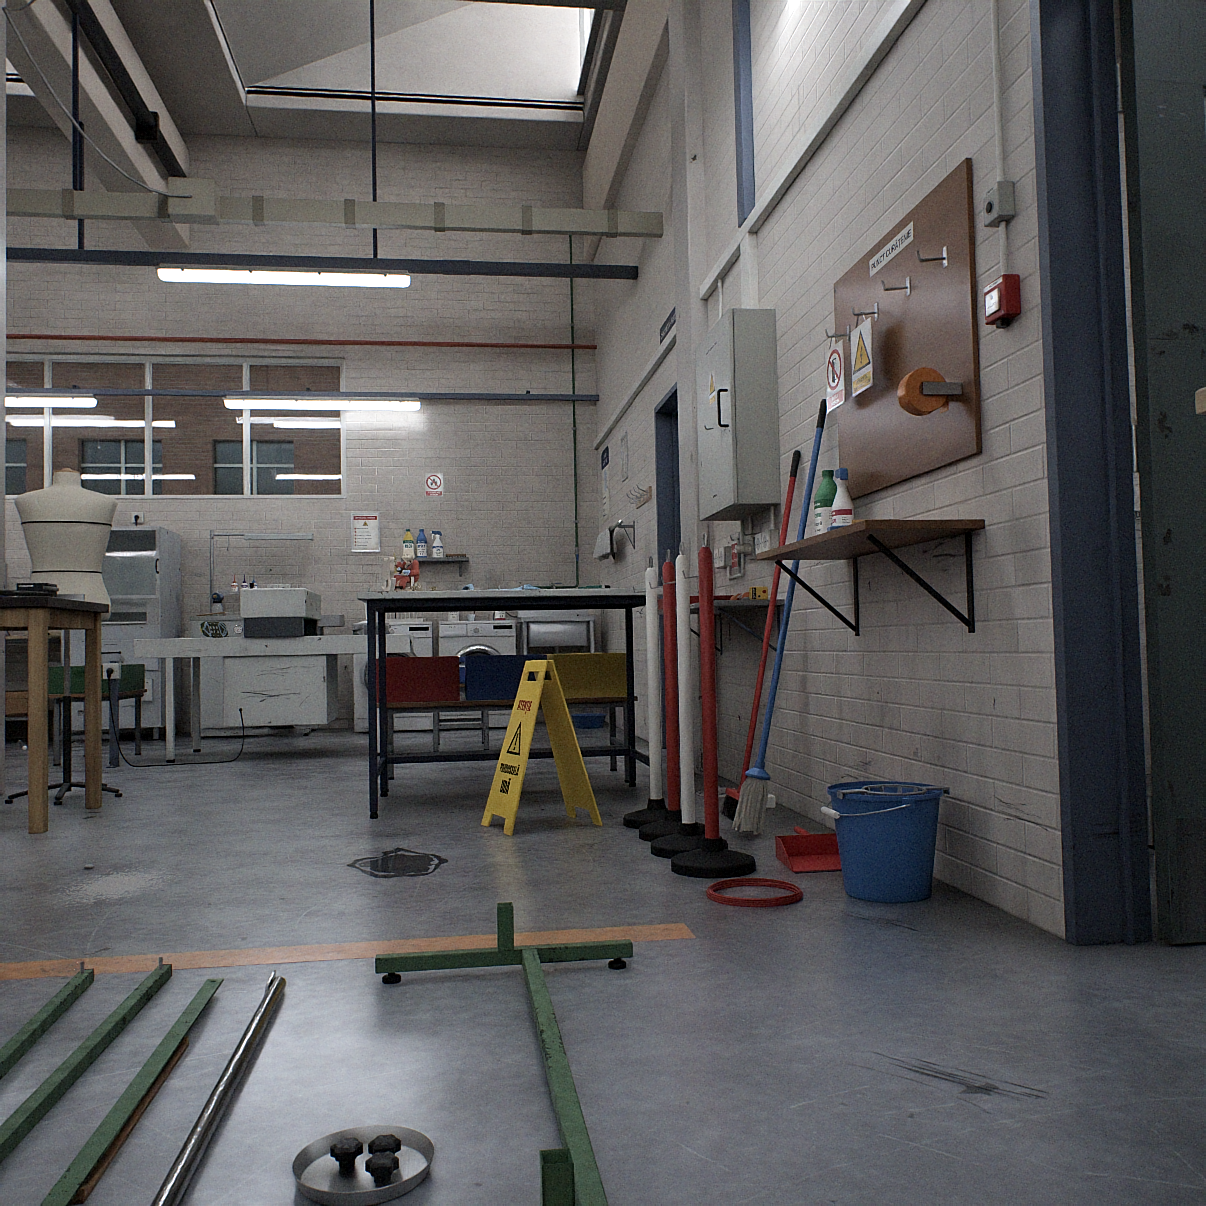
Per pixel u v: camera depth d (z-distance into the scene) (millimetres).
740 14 4385
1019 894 2397
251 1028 1721
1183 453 2196
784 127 3971
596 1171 1184
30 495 4734
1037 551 2302
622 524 7857
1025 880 2371
